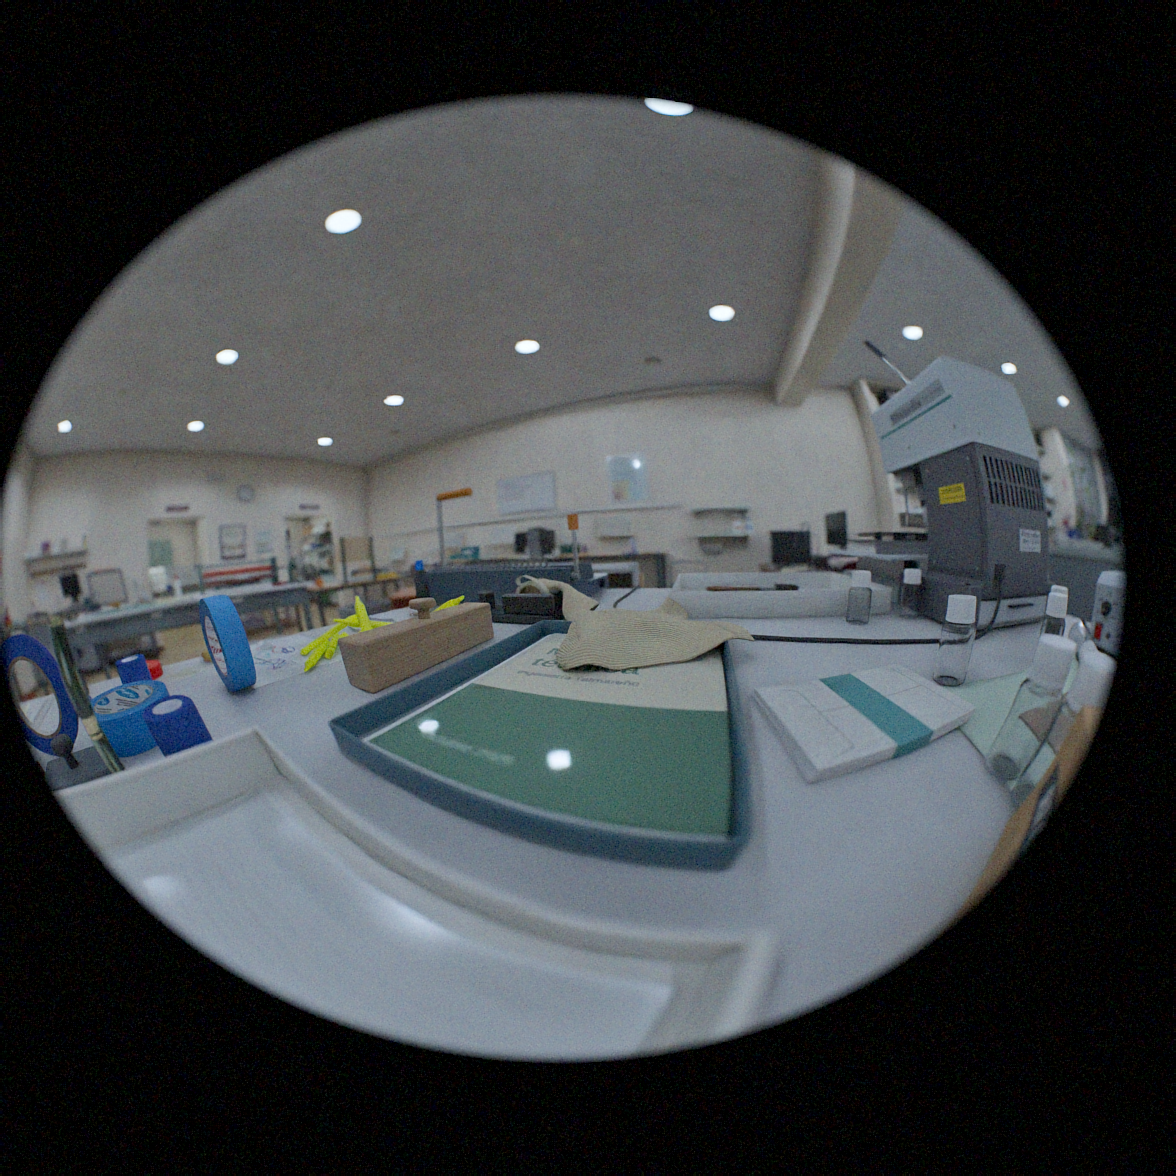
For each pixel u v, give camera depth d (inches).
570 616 19.39
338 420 130.17
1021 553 4.77
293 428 122.37
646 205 23.79
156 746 3.23
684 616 18.75
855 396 92.36
